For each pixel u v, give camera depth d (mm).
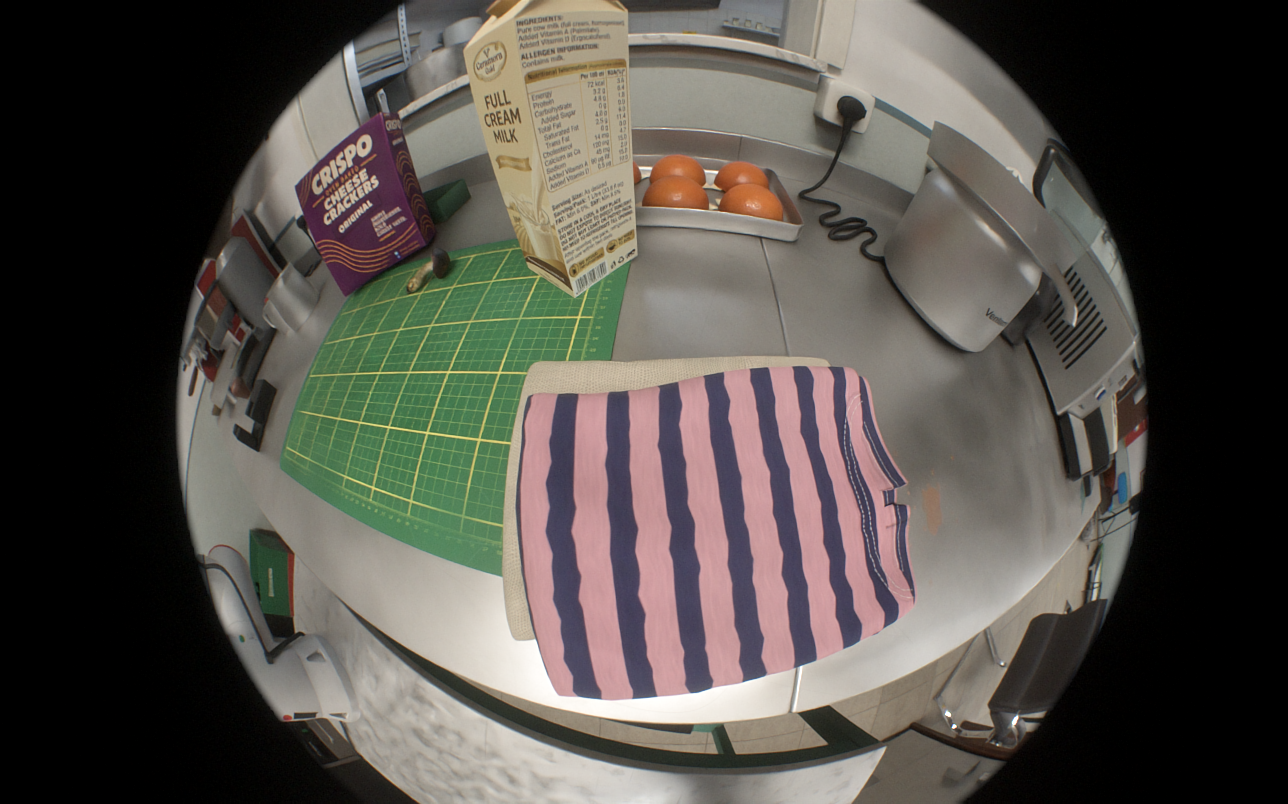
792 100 232
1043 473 155
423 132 231
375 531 142
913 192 298
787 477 145
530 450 133
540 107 87
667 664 108
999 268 116
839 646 104
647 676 106
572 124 108
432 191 305
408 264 262
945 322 198
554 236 166
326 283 294
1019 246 86
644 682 105
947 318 193
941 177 127
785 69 185
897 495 160
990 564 128
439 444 169
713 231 264
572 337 203
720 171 294
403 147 161
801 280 238
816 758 142
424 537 143
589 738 179
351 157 106
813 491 143
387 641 177
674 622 116
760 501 141
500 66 59
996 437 177
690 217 249
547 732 169
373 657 153
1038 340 211
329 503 142
